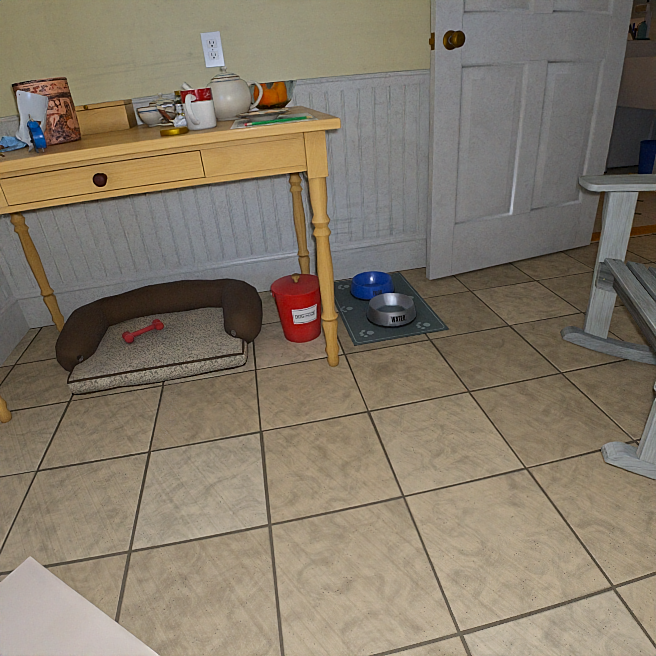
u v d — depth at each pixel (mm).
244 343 1572
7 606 838
